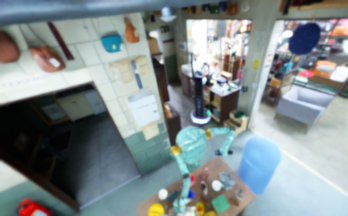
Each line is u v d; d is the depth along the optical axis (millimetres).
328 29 3947
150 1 994
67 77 1422
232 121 3413
